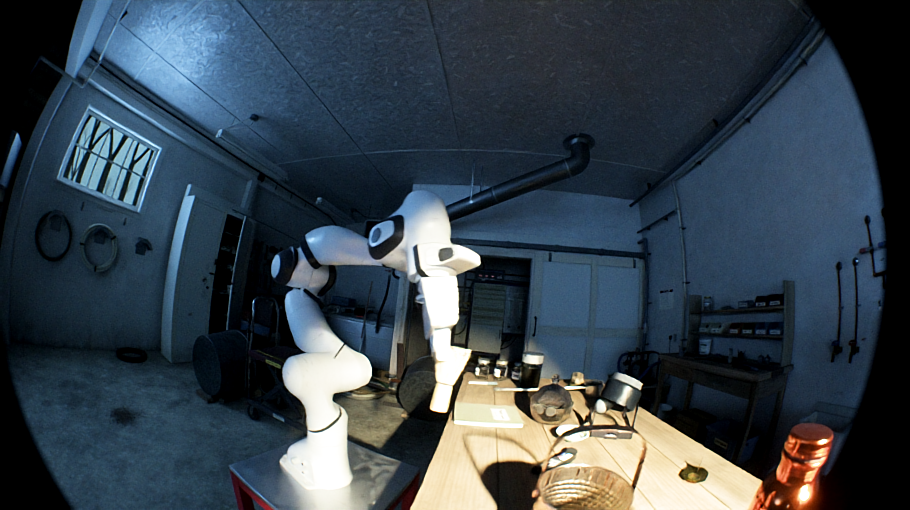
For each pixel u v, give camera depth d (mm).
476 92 1871
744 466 488
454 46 1434
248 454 1082
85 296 952
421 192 494
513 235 3366
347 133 2595
